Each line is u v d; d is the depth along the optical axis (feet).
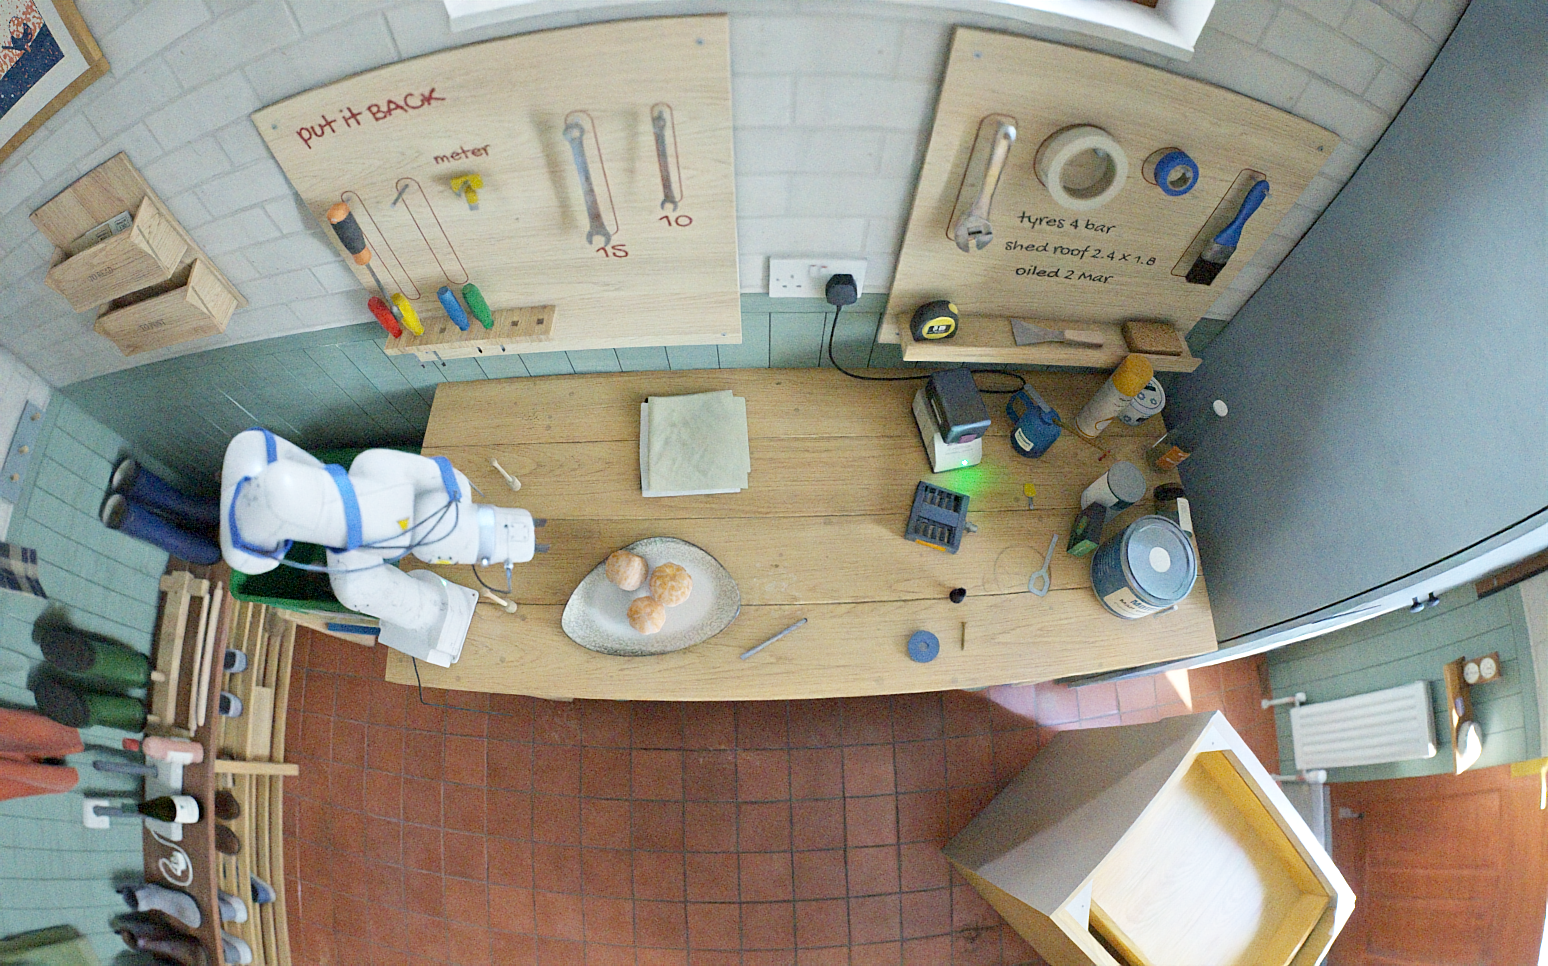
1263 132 1.849
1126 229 2.526
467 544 2.243
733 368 3.719
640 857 5.013
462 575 3.127
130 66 1.125
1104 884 3.268
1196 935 3.025
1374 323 2.002
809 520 3.317
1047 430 3.260
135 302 2.317
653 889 4.886
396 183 2.120
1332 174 1.986
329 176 1.994
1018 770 5.405
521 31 1.642
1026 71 1.814
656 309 3.104
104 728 3.149
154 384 3.165
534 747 5.398
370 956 4.250
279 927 4.013
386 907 4.528
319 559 4.563
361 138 1.865
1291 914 2.946
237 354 3.053
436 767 5.231
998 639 3.064
